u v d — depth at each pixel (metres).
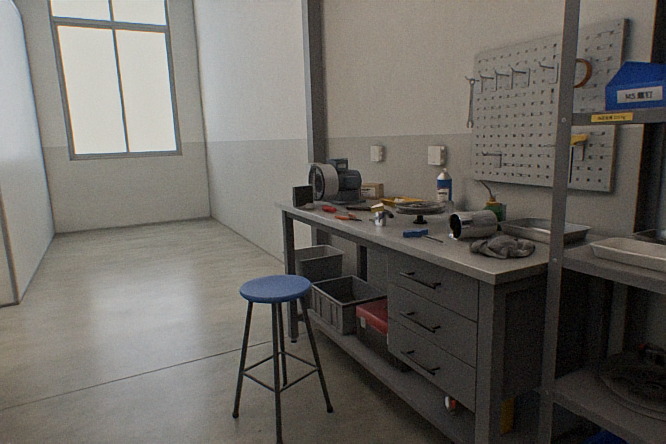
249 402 2.036
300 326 2.837
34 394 2.166
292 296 1.713
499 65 1.726
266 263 4.305
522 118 1.660
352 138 2.831
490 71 1.768
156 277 3.977
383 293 2.388
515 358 1.315
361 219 1.881
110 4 6.083
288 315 2.593
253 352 2.512
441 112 2.074
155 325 2.931
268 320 2.948
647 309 1.364
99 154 6.315
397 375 1.870
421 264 1.408
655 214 1.314
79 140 6.185
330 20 2.910
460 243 1.416
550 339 1.188
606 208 1.440
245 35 4.500
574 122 1.062
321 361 2.385
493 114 1.779
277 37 3.752
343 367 2.315
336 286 2.645
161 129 6.626
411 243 1.437
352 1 2.648
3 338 2.815
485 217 1.454
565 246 1.338
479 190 1.918
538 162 1.621
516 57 1.654
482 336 1.205
